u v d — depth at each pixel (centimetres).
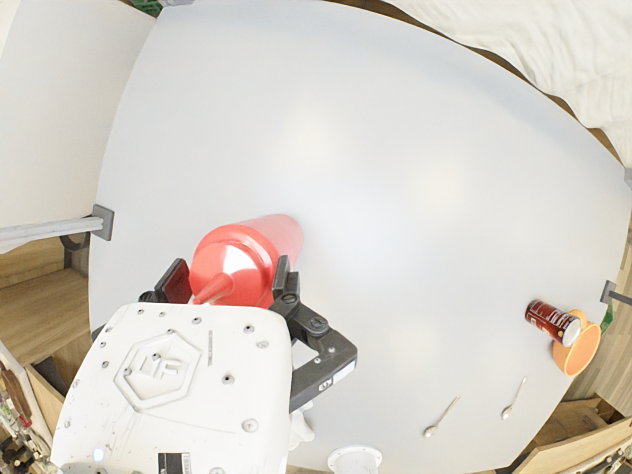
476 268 39.6
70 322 85.1
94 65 50.1
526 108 35.8
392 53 35.9
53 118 46.0
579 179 36.8
